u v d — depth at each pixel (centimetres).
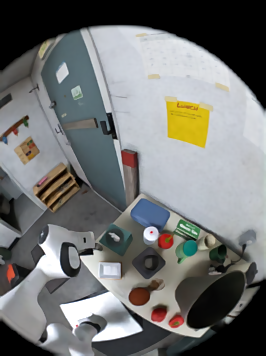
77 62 20.0
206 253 38.2
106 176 103.5
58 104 64.0
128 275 43.3
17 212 208.2
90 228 144.9
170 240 44.9
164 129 31.8
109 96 33.8
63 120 81.4
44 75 34.1
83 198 183.7
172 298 29.5
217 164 23.9
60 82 38.4
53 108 75.5
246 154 11.9
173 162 39.5
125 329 25.6
